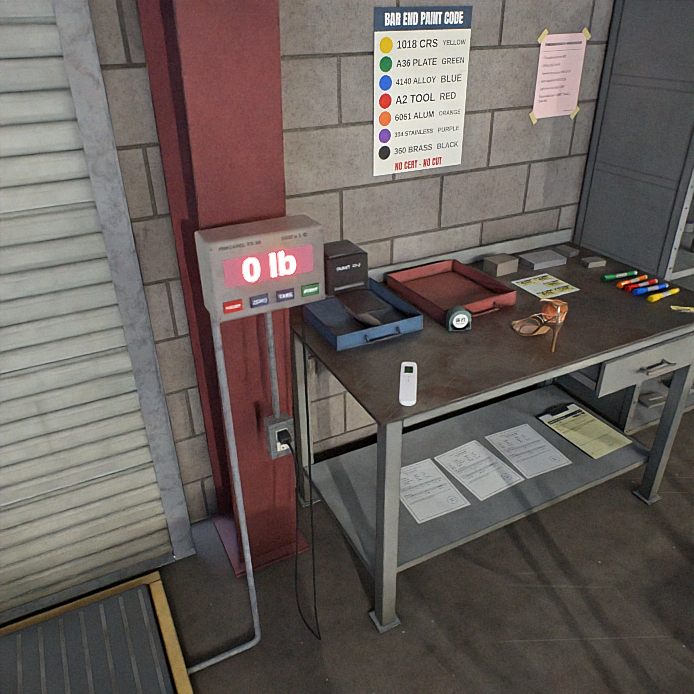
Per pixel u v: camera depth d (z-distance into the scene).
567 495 2.192
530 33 2.057
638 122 2.179
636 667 1.796
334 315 1.970
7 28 1.349
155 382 1.828
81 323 1.697
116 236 1.589
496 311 1.986
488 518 2.080
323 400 2.362
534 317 1.943
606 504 2.389
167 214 1.776
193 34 1.212
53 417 1.764
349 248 1.367
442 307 2.010
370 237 2.129
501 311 1.985
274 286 1.299
